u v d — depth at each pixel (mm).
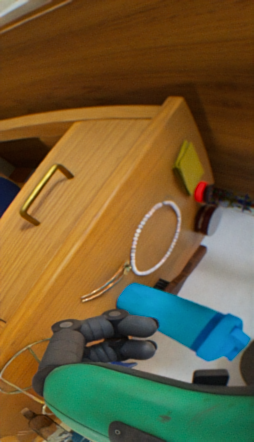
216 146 284
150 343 181
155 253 375
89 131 257
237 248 434
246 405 67
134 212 273
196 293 503
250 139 208
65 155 284
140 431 92
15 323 309
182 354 522
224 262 457
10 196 621
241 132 203
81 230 259
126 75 180
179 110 165
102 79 213
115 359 197
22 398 445
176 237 372
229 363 457
